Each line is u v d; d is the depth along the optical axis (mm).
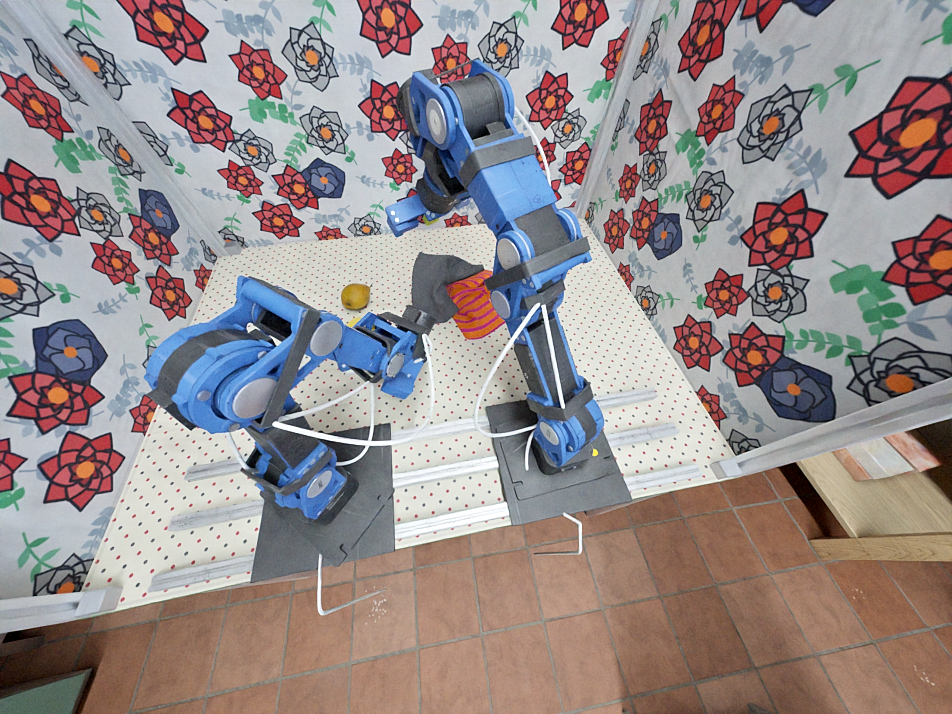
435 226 942
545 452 487
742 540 1157
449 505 527
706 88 533
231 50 573
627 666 968
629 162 744
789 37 414
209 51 569
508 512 504
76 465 477
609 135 788
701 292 599
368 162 764
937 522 1046
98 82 573
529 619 1026
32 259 462
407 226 458
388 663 967
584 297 797
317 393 640
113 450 531
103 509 504
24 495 417
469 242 915
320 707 915
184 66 579
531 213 312
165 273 687
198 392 222
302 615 1026
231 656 973
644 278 750
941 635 1021
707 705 926
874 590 1082
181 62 574
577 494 515
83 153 556
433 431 577
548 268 307
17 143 466
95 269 545
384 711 912
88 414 503
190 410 225
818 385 436
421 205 462
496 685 942
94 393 515
